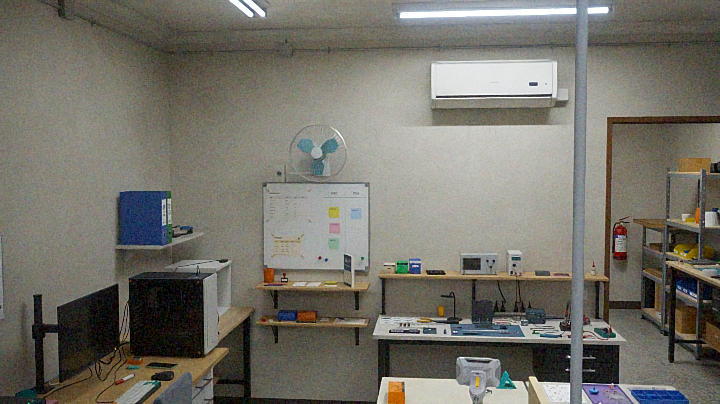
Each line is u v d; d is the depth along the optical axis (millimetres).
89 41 3688
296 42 4707
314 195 4741
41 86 3232
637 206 8126
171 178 4855
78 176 3577
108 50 3907
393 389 2874
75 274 3550
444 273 4506
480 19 4355
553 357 4052
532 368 4591
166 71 4774
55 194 3357
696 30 4420
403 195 4690
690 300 6267
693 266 5690
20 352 3072
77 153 3566
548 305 4630
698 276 5317
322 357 4814
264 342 4852
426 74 4627
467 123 4617
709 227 6028
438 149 4647
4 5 2948
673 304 5997
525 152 4588
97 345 3136
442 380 3145
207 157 4819
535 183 4593
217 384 4906
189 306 3814
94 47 3744
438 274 4507
